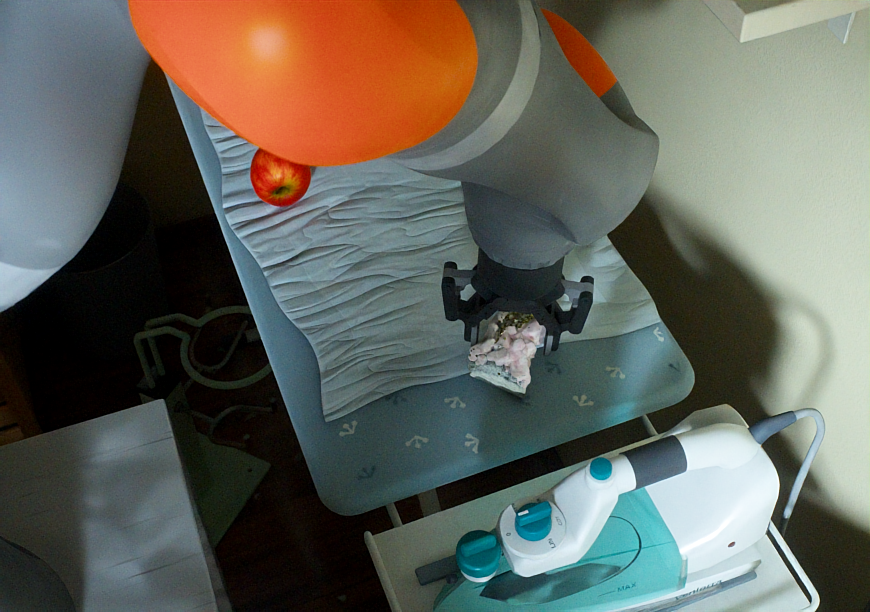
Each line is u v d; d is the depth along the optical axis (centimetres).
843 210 100.5
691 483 96.2
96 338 221.2
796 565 99.3
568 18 145.0
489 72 63.9
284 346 116.1
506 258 95.6
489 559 90.6
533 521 90.4
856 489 111.9
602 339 115.9
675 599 98.5
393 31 48.7
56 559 100.5
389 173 131.5
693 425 97.6
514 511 92.6
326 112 49.5
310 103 48.9
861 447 108.8
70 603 96.6
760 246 115.9
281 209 128.1
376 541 104.0
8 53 53.1
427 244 124.4
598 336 115.8
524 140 73.4
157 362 183.1
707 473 95.4
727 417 96.4
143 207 219.9
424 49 50.9
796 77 101.4
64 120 55.1
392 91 50.6
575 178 78.3
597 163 78.8
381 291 120.3
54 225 56.2
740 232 119.0
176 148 229.0
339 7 47.0
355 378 113.0
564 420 109.8
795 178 106.2
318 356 114.7
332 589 195.7
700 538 94.3
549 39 72.6
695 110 120.6
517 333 111.7
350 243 124.7
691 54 118.0
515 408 110.8
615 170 80.7
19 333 225.7
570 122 75.4
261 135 50.5
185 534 101.8
